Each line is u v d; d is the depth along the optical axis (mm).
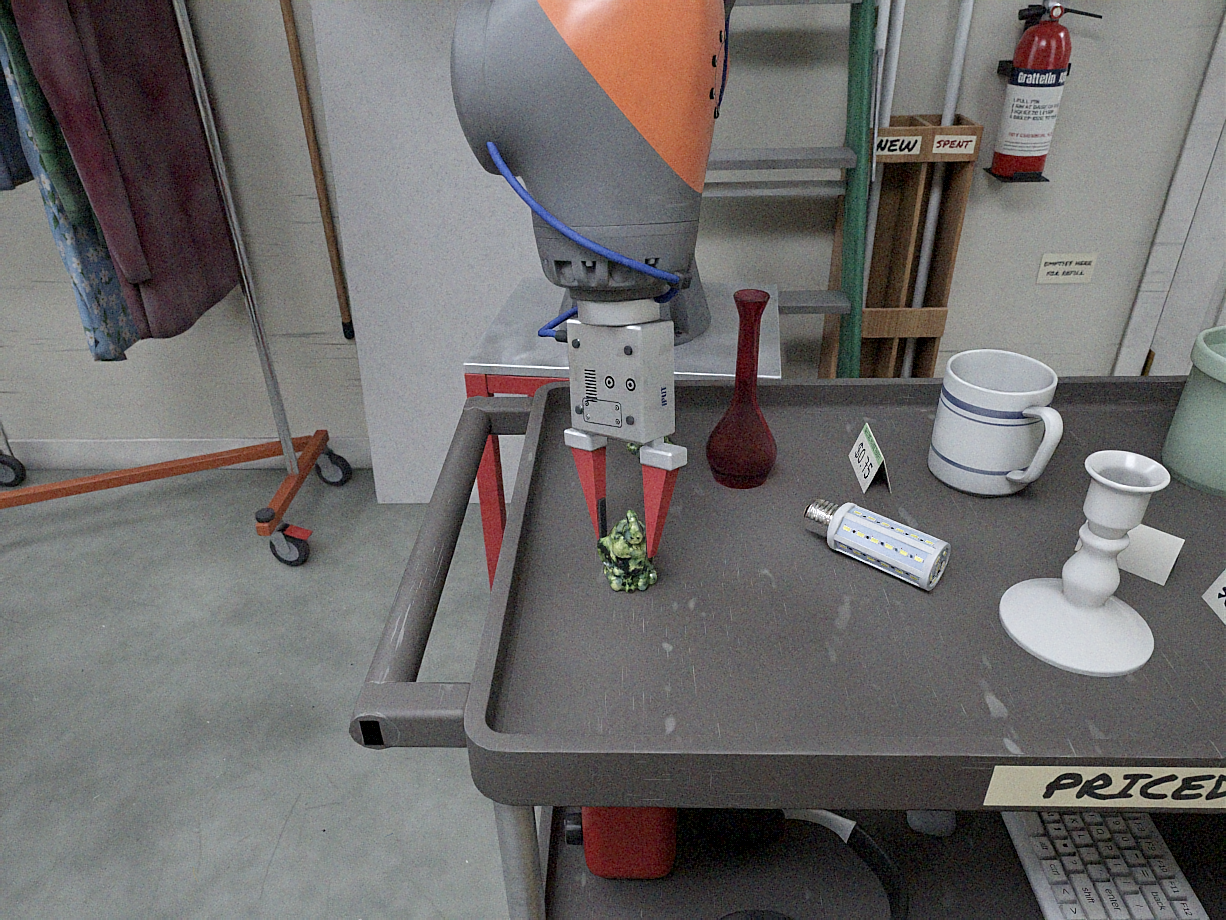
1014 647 556
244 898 1362
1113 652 537
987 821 865
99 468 2496
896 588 608
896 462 752
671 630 578
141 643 1870
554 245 513
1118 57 1863
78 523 2269
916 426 805
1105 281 2121
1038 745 455
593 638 573
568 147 478
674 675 543
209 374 2338
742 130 1966
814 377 2283
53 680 1782
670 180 491
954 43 1829
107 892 1377
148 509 2317
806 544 655
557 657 559
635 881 820
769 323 1343
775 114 1946
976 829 858
